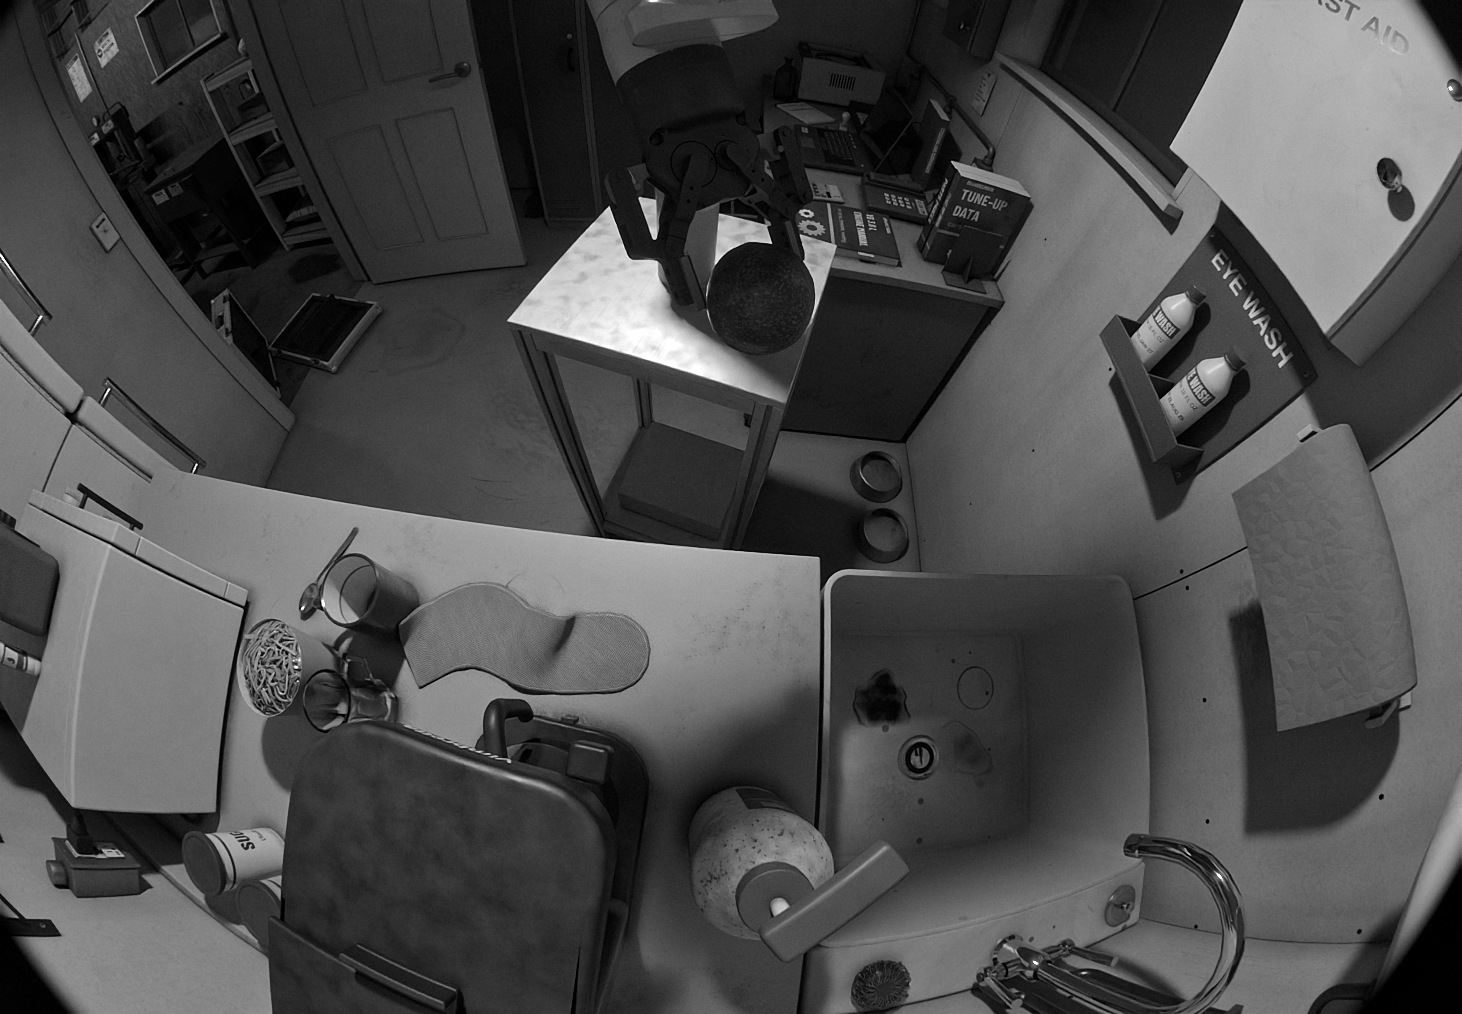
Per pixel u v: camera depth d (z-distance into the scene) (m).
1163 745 0.466
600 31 0.224
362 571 0.460
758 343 0.286
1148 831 0.413
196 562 0.477
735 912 0.245
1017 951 0.326
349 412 1.674
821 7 1.533
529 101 1.648
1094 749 0.586
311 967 0.103
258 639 0.360
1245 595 0.389
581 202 2.138
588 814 0.182
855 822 0.698
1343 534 0.196
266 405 1.449
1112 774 0.527
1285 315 0.328
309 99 1.129
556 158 1.915
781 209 0.303
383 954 0.123
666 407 1.760
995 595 0.676
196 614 0.361
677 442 1.399
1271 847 0.203
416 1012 0.106
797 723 0.472
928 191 1.341
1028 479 0.977
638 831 0.377
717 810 0.351
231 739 0.373
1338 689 0.163
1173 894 0.316
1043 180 0.873
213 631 0.386
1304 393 0.309
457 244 1.941
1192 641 0.470
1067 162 0.773
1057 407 0.883
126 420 0.780
